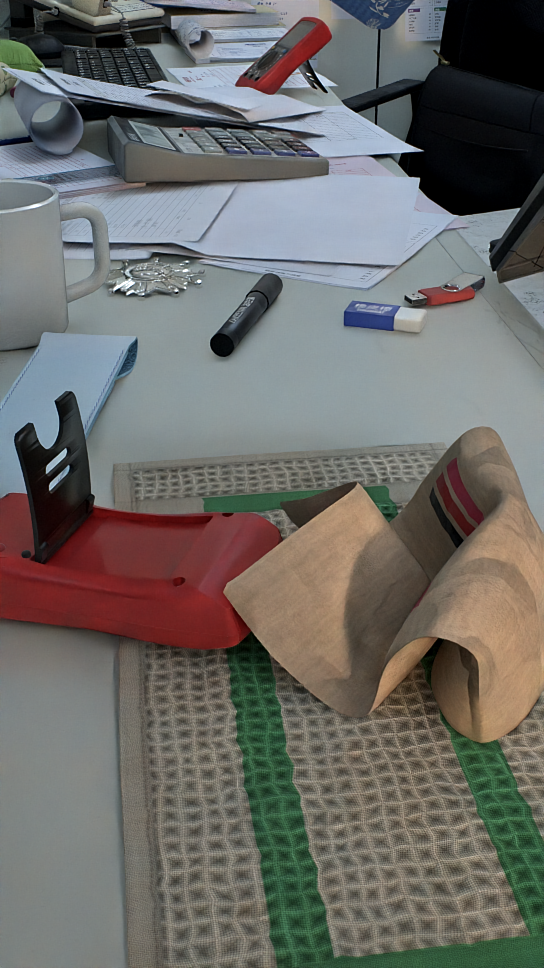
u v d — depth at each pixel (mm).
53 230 722
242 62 1783
